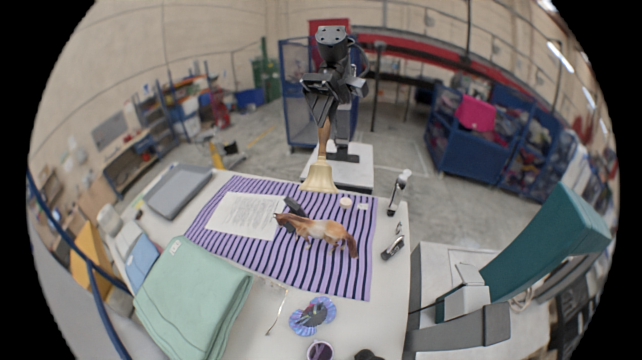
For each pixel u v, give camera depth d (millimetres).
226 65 4511
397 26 4575
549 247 88
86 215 1021
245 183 747
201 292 247
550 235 92
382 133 3402
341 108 610
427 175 2291
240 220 586
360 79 289
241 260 467
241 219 590
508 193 1950
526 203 1721
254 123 4085
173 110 2989
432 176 2274
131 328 309
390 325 327
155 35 1539
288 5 4778
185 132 3265
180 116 2957
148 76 2054
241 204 647
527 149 1273
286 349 290
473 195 1944
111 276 438
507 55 2858
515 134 1284
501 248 1244
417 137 3354
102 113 1185
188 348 158
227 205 643
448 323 189
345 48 265
